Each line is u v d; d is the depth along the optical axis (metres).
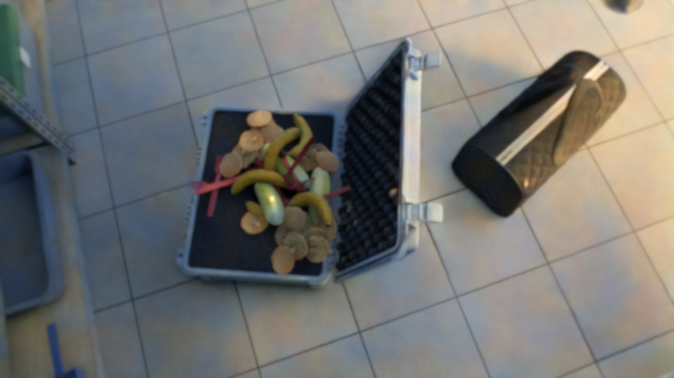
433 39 1.820
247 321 1.475
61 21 1.859
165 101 1.735
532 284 1.509
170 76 1.770
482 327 1.466
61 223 1.477
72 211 1.506
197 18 1.858
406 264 1.532
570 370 1.422
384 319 1.476
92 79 1.768
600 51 1.801
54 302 1.396
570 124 1.308
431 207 1.010
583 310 1.481
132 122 1.707
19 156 1.444
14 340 1.360
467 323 1.472
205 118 1.550
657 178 1.627
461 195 1.610
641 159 1.651
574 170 1.638
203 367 1.430
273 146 1.400
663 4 1.877
